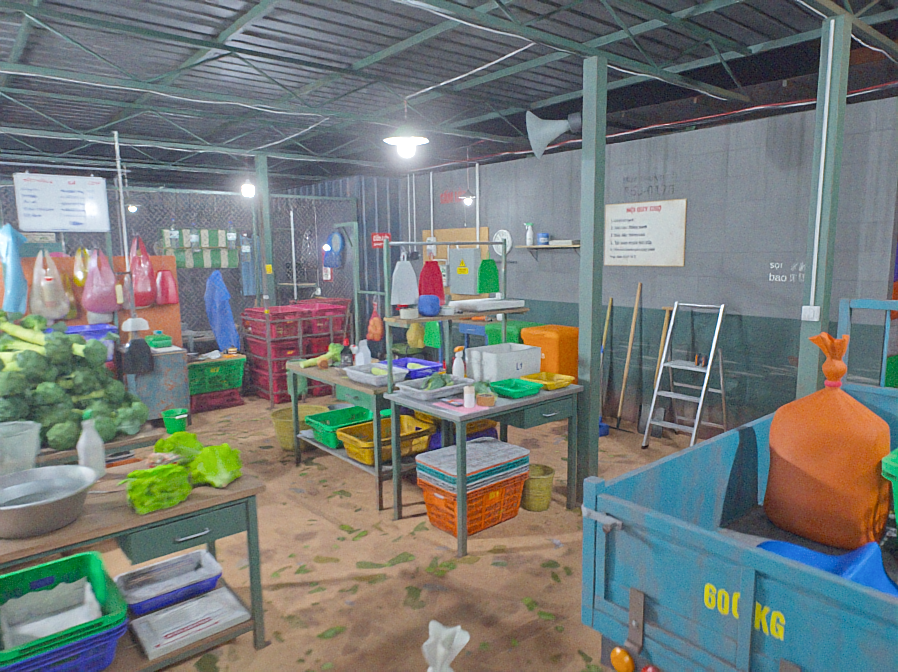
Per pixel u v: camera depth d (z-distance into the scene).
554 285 6.376
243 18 4.043
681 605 1.445
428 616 2.786
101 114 6.873
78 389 3.612
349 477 4.505
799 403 2.011
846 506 1.877
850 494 1.871
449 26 4.157
